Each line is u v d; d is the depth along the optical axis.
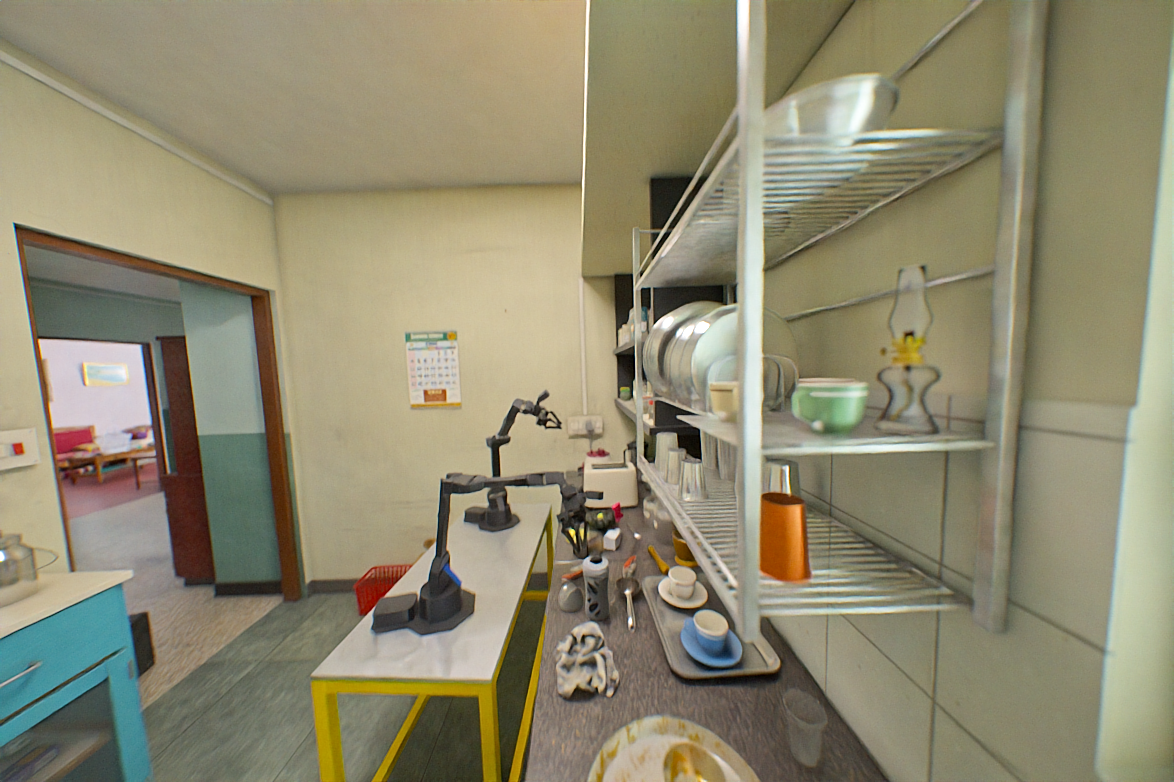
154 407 4.629
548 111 1.545
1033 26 0.334
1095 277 0.315
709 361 0.666
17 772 0.930
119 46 1.182
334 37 1.177
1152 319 0.287
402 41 1.199
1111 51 0.301
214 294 2.196
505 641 0.968
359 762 1.310
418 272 2.185
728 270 0.874
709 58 0.659
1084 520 0.323
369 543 2.330
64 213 1.264
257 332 2.126
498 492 1.686
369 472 2.290
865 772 0.554
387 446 2.276
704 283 0.988
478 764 1.290
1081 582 0.327
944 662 0.455
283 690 1.625
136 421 6.831
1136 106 0.289
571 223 2.160
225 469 2.289
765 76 0.705
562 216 2.157
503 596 1.144
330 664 0.896
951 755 0.450
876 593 0.557
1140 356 0.291
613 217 1.338
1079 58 0.320
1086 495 0.321
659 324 0.920
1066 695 0.339
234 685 1.661
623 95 0.741
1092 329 0.318
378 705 1.535
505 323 2.210
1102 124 0.308
